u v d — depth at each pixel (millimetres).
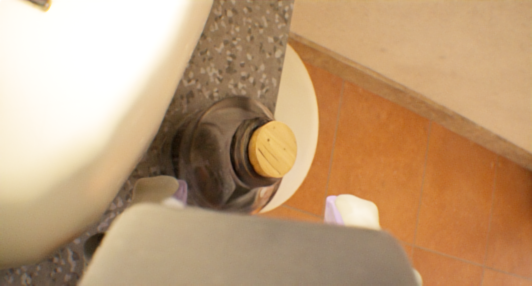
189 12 81
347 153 1370
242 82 287
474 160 1549
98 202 85
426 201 1466
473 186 1543
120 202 259
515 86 1123
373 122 1406
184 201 139
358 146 1384
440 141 1496
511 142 1488
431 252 1466
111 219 256
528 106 1203
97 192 82
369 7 1003
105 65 74
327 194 1342
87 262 101
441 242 1483
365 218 130
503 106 1256
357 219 128
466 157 1536
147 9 77
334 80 1365
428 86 1290
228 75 284
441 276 1479
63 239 89
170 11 78
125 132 79
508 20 876
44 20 70
